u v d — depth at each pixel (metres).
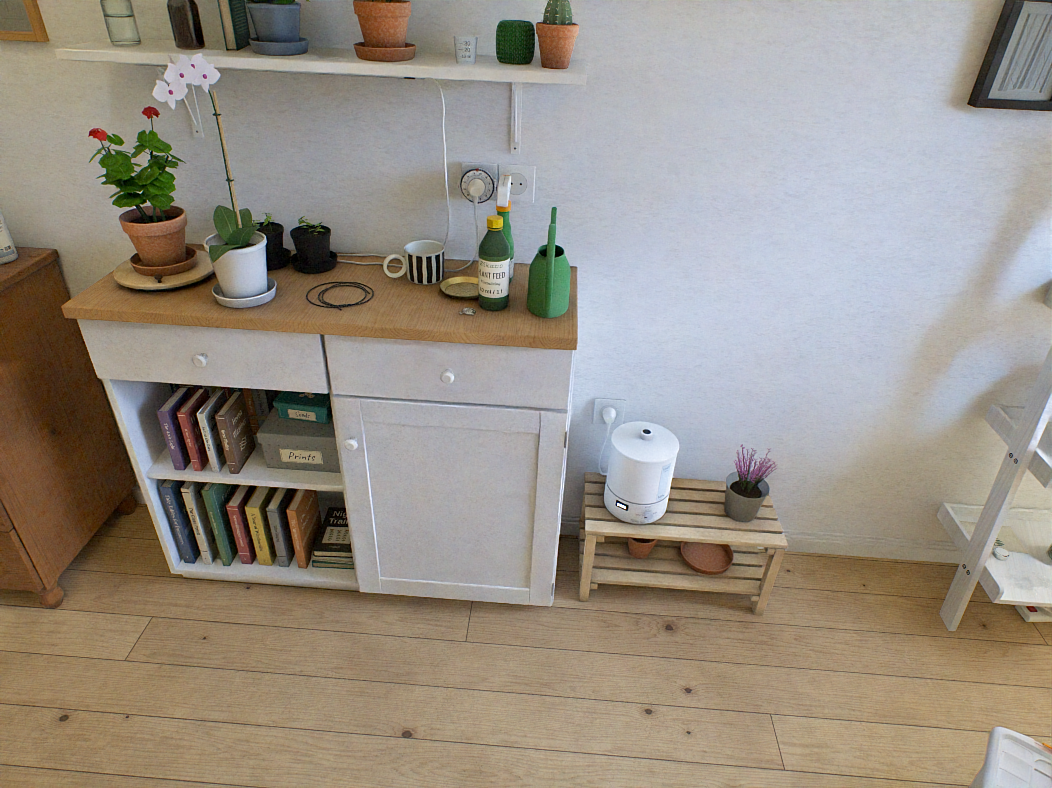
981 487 1.929
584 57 1.400
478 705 1.632
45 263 1.662
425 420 1.497
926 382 1.758
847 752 1.566
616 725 1.602
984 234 1.542
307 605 1.860
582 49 1.393
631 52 1.390
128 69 1.473
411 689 1.661
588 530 1.762
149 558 1.981
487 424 1.491
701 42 1.371
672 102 1.436
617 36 1.376
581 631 1.820
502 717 1.608
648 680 1.704
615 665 1.737
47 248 1.695
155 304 1.396
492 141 1.504
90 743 1.522
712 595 1.939
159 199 1.381
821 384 1.782
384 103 1.475
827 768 1.533
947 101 1.400
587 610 1.879
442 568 1.757
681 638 1.813
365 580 1.795
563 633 1.813
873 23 1.334
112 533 2.059
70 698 1.610
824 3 1.321
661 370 1.792
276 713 1.597
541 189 1.554
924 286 1.618
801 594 1.954
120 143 1.371
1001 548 1.840
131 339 1.433
